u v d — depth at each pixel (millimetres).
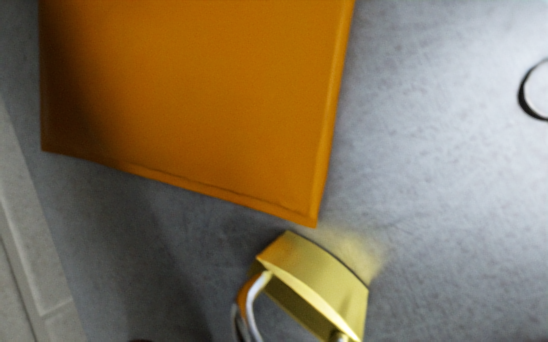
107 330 218
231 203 158
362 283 133
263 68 128
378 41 119
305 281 107
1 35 235
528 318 108
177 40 147
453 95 110
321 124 120
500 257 109
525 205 104
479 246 112
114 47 166
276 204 140
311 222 132
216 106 141
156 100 157
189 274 177
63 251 232
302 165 125
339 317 100
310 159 124
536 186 103
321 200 137
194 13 141
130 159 176
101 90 175
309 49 119
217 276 168
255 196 140
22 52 225
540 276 105
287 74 124
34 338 217
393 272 126
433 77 112
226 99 138
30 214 243
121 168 185
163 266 186
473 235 112
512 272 108
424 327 123
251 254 156
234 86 136
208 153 146
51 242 249
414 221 121
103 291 215
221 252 165
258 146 134
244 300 89
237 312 85
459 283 116
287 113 126
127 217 195
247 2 128
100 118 180
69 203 221
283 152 129
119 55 165
